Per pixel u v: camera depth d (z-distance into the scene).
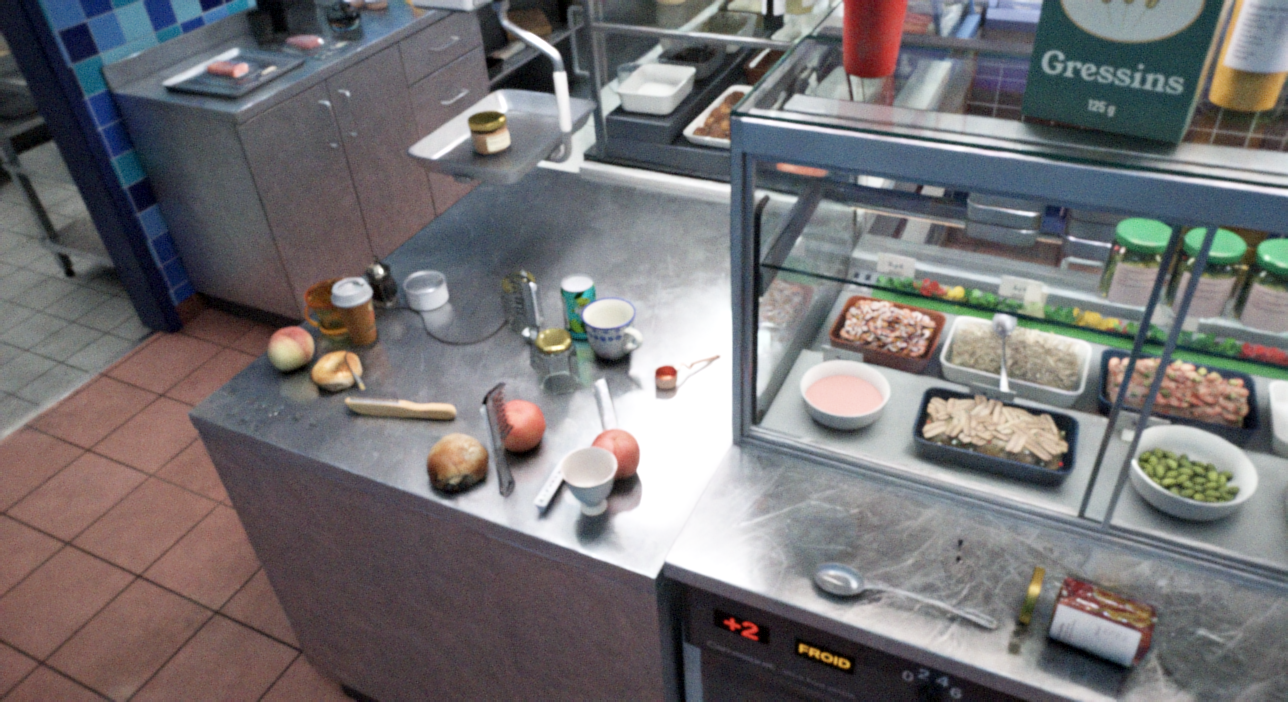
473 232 2.136
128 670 2.286
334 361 1.717
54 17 2.838
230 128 2.882
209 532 2.647
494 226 2.153
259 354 3.339
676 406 1.601
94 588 2.503
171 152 3.089
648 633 1.398
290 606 1.976
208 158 3.019
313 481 1.596
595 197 2.240
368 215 3.486
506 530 1.408
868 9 1.119
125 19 3.043
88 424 3.072
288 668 2.265
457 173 1.835
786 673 1.331
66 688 2.254
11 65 3.248
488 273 1.988
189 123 2.958
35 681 2.276
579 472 1.417
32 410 3.147
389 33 3.365
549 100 2.060
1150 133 0.992
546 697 1.680
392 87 3.447
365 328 1.777
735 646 1.349
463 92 3.843
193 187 3.148
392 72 3.428
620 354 1.693
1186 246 1.114
